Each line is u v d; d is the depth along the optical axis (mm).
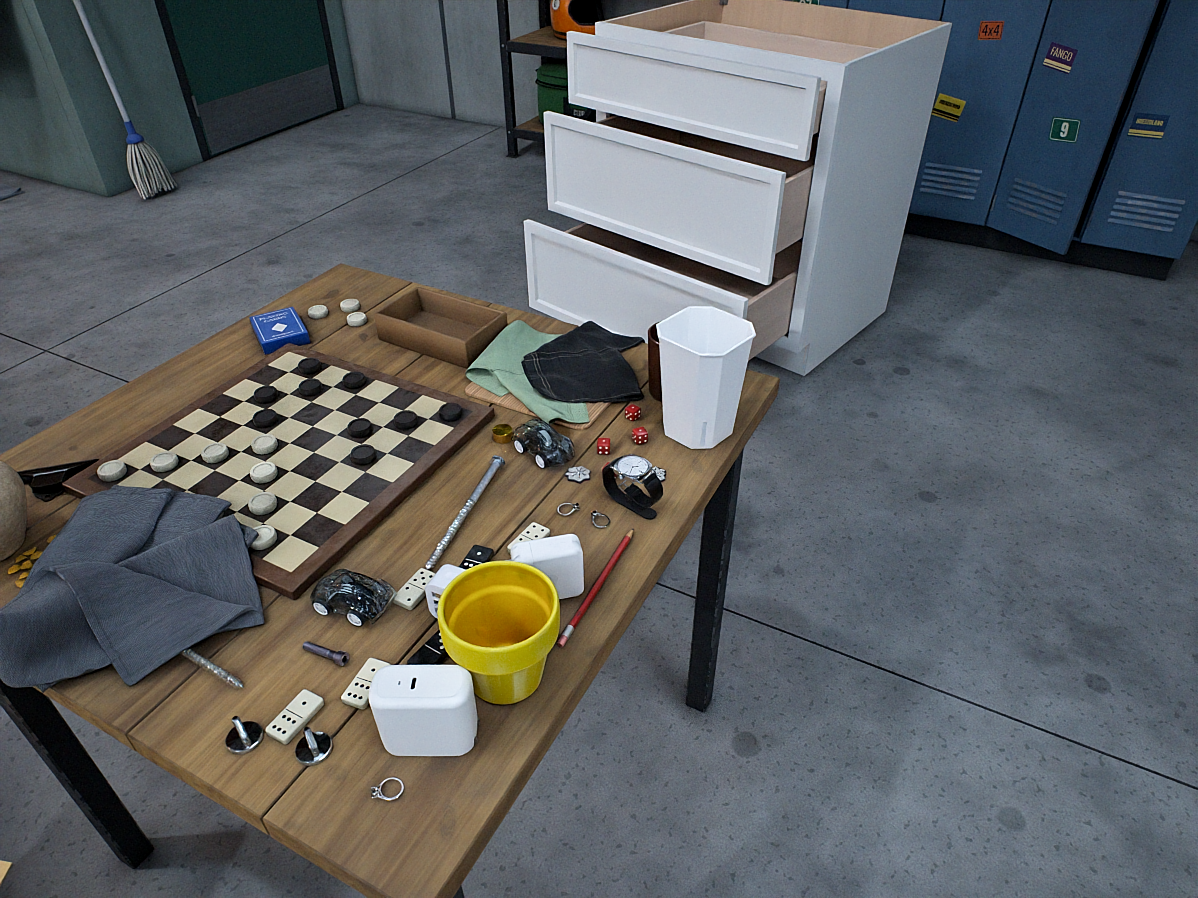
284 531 885
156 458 971
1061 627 1706
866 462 2139
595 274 2291
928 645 1672
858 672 1621
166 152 3817
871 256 2481
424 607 817
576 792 1428
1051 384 2420
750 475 2100
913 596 1776
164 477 957
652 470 900
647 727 1528
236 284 2965
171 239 3279
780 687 1595
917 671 1622
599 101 2240
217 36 3876
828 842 1356
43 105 3496
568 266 2349
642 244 2762
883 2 2830
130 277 3015
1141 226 2831
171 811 1405
